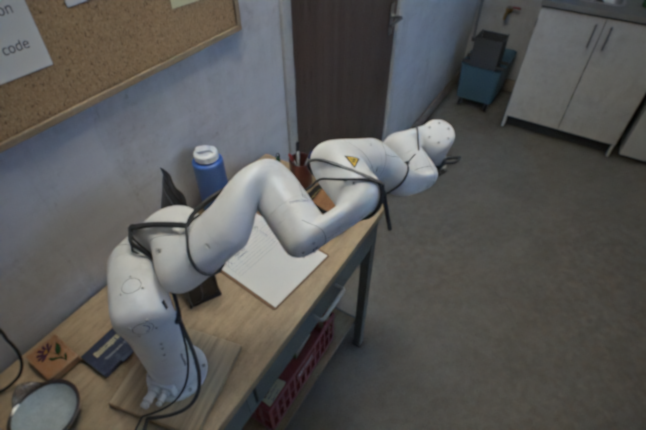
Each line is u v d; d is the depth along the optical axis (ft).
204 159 3.666
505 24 10.784
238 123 4.370
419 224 8.052
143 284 2.277
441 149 2.988
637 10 7.932
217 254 2.163
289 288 3.553
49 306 3.234
